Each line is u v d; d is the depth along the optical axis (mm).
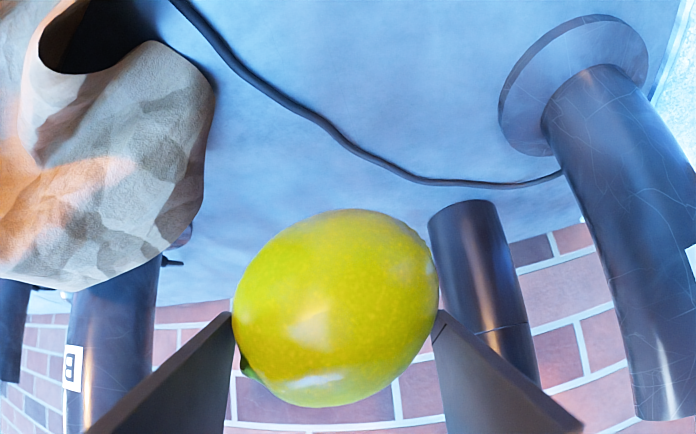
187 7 84
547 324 297
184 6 83
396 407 312
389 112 144
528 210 250
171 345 441
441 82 129
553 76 112
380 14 99
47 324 596
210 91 113
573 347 273
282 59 113
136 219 108
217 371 79
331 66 119
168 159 106
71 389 112
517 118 138
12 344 216
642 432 186
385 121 149
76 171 88
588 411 231
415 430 292
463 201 224
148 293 171
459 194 215
